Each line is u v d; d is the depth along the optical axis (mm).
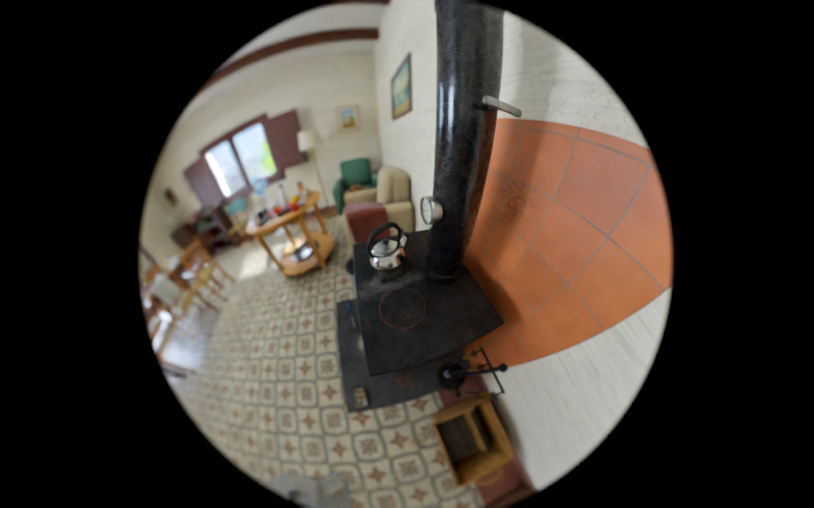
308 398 644
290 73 843
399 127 1098
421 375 813
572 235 212
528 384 358
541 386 297
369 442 486
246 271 1529
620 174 80
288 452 328
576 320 211
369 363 322
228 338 812
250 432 327
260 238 1039
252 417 416
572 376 198
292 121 1349
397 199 1313
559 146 172
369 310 437
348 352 925
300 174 2061
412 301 458
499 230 452
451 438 461
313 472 274
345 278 1446
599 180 122
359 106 1613
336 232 2080
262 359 772
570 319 229
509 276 446
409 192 1360
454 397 688
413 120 803
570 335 224
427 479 308
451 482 277
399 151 1306
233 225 1968
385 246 485
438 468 357
